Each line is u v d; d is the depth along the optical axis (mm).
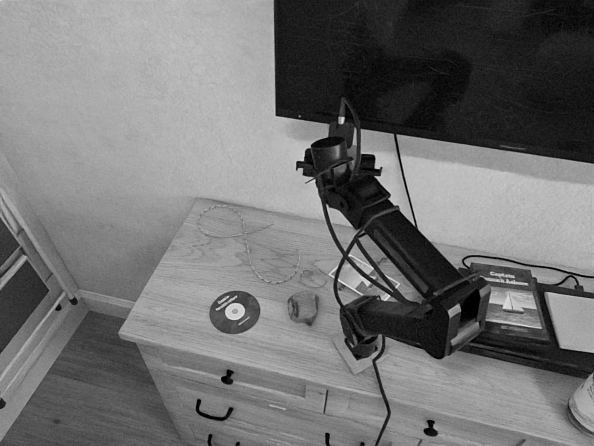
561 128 821
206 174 1279
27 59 1151
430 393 920
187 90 1096
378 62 819
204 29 975
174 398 1282
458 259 1176
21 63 1165
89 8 1008
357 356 953
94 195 1474
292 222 1264
